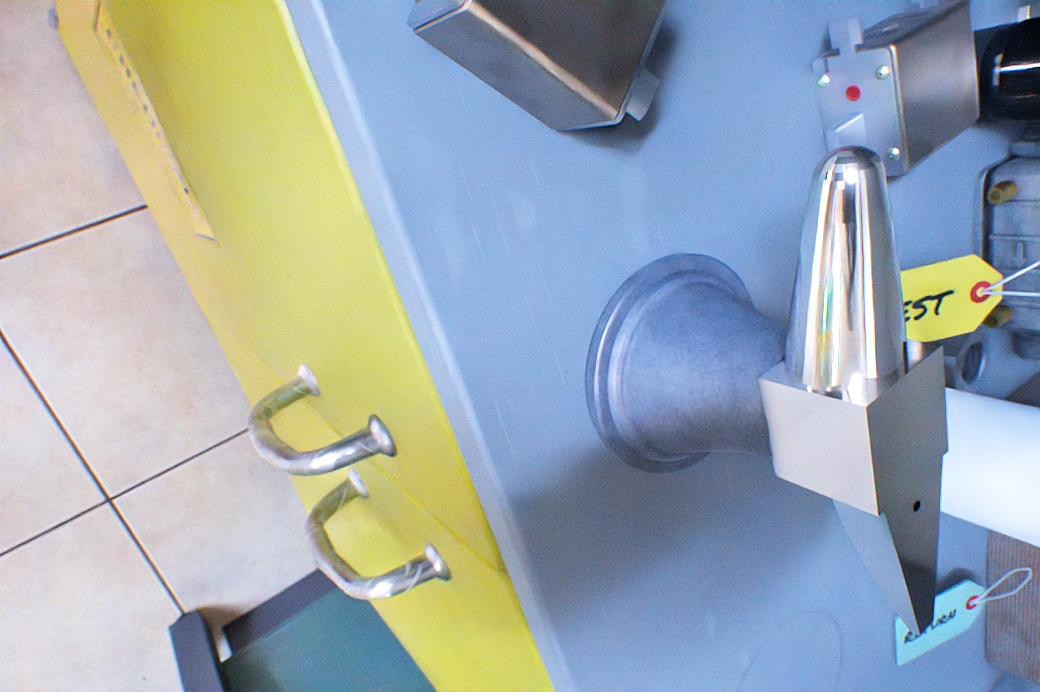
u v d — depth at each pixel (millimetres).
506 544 230
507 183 194
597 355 215
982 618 431
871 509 174
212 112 291
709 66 225
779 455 192
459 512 262
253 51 209
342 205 207
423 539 344
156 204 664
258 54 207
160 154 478
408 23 169
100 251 793
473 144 186
